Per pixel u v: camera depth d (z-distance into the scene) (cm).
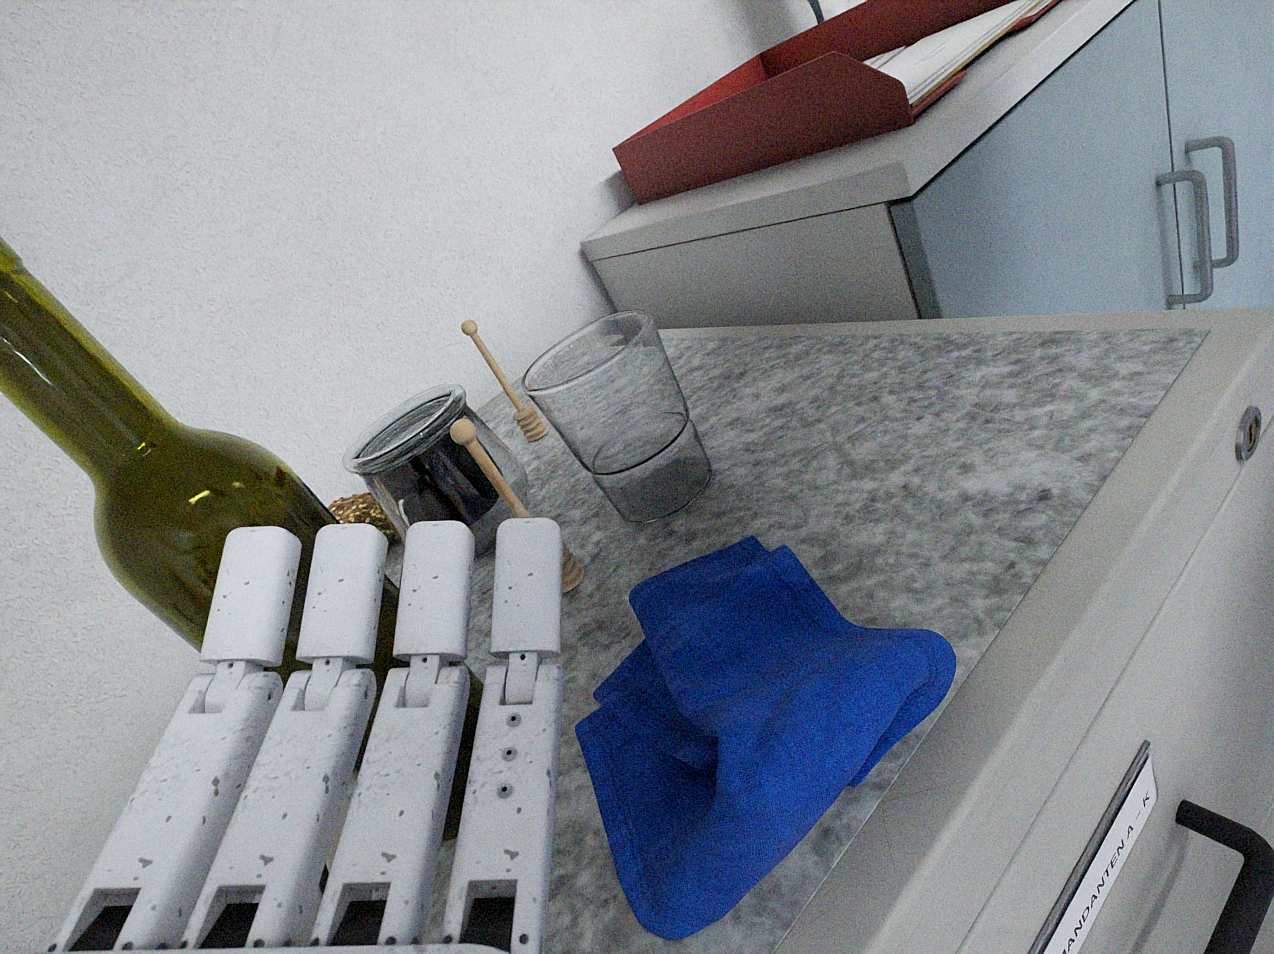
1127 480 25.5
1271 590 35.2
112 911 10.9
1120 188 61.1
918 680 20.9
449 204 68.7
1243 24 70.7
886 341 42.2
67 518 55.5
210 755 12.4
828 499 32.7
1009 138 50.0
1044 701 21.0
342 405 66.0
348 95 62.1
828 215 50.0
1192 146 67.0
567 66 73.4
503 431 62.4
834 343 45.3
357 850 11.1
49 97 50.9
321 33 60.1
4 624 54.3
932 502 29.3
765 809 18.6
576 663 31.9
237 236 59.0
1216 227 75.4
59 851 58.8
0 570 53.7
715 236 60.1
